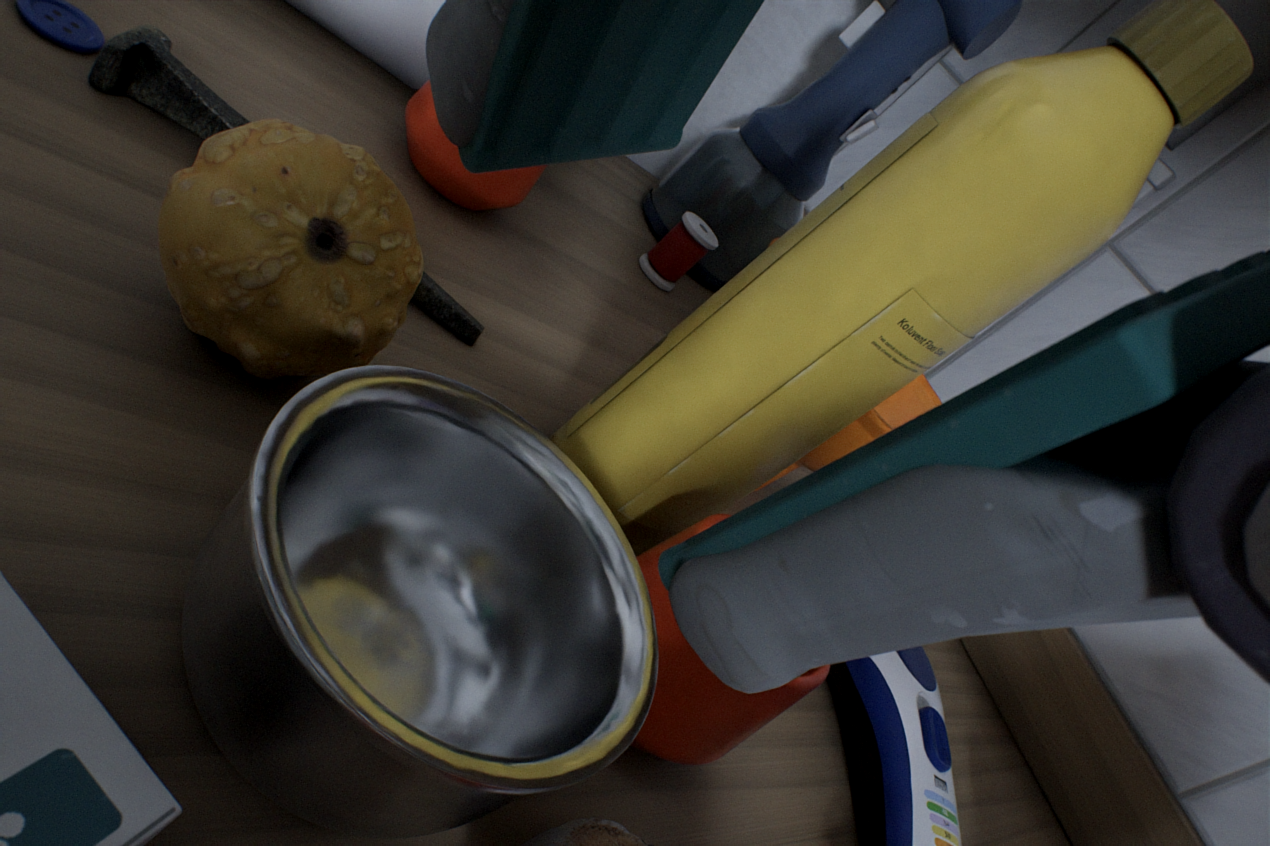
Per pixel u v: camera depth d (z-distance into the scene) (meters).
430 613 0.219
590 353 0.394
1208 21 0.205
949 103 0.220
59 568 0.167
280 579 0.135
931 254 0.219
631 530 0.289
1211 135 0.502
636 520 0.284
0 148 0.218
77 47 0.260
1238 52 0.206
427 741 0.137
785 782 0.301
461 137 0.074
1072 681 0.472
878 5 0.510
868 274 0.226
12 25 0.249
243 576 0.144
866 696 0.336
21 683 0.124
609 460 0.273
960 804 0.389
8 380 0.182
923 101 0.650
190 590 0.161
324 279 0.195
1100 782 0.451
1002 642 0.503
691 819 0.255
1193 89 0.211
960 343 0.255
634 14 0.065
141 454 0.195
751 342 0.244
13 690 0.122
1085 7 0.577
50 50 0.254
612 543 0.212
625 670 0.189
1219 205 0.490
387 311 0.212
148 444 0.198
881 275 0.225
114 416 0.196
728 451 0.264
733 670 0.063
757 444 0.264
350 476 0.203
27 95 0.236
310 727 0.141
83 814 0.120
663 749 0.235
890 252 0.222
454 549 0.225
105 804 0.122
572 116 0.074
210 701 0.152
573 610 0.213
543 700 0.204
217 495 0.204
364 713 0.131
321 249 0.192
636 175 0.624
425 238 0.349
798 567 0.053
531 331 0.366
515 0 0.061
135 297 0.221
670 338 0.269
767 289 0.242
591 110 0.074
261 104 0.321
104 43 0.271
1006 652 0.500
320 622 0.196
